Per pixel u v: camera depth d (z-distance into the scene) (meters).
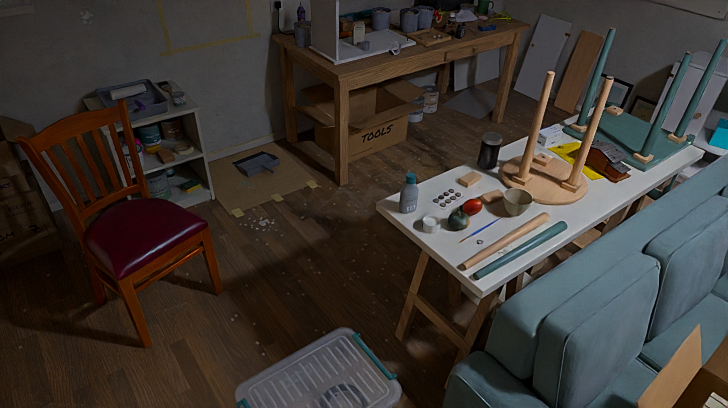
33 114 2.528
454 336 1.920
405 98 3.454
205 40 2.864
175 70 2.850
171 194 2.875
